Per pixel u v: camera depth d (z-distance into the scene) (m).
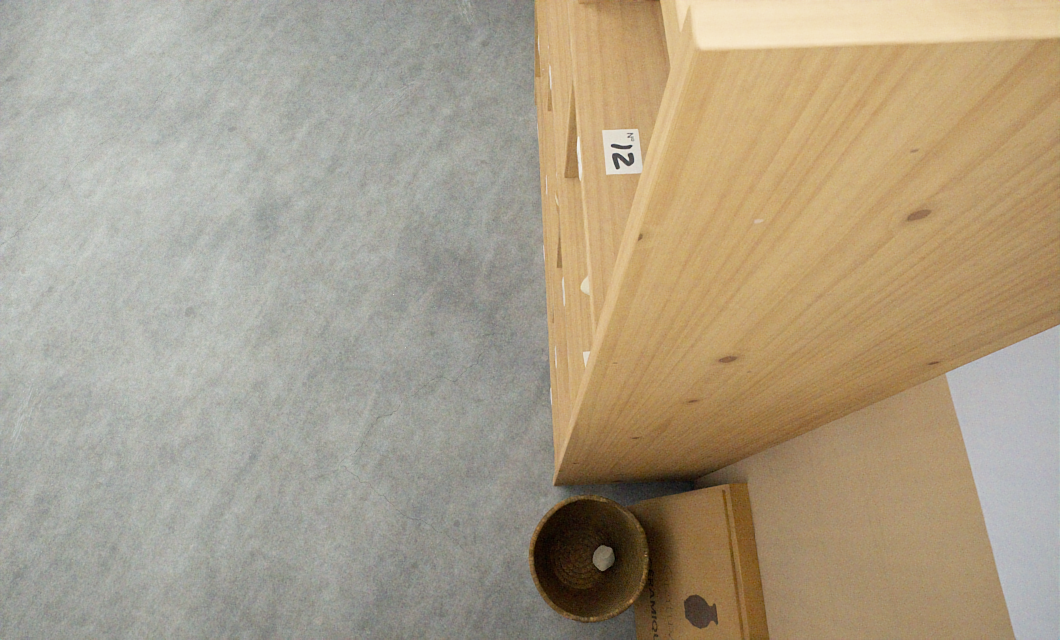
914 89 0.233
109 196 2.051
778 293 0.423
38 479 1.738
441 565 1.637
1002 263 0.387
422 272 1.928
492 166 2.052
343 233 1.981
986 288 0.426
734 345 0.532
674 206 0.310
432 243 1.961
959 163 0.280
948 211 0.322
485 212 1.994
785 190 0.298
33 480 1.737
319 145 2.098
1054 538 0.522
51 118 2.166
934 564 0.681
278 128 2.126
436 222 1.986
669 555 1.444
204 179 2.063
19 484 1.734
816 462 0.959
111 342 1.874
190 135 2.126
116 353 1.861
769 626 1.171
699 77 0.224
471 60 2.204
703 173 0.283
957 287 0.423
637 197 0.328
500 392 1.793
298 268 1.943
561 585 1.593
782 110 0.243
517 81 2.168
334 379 1.818
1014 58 0.219
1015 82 0.231
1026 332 0.525
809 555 0.992
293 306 1.900
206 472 1.734
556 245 1.397
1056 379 0.515
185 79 2.209
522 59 2.200
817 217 0.324
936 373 0.650
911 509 0.720
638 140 0.643
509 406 1.778
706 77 0.224
